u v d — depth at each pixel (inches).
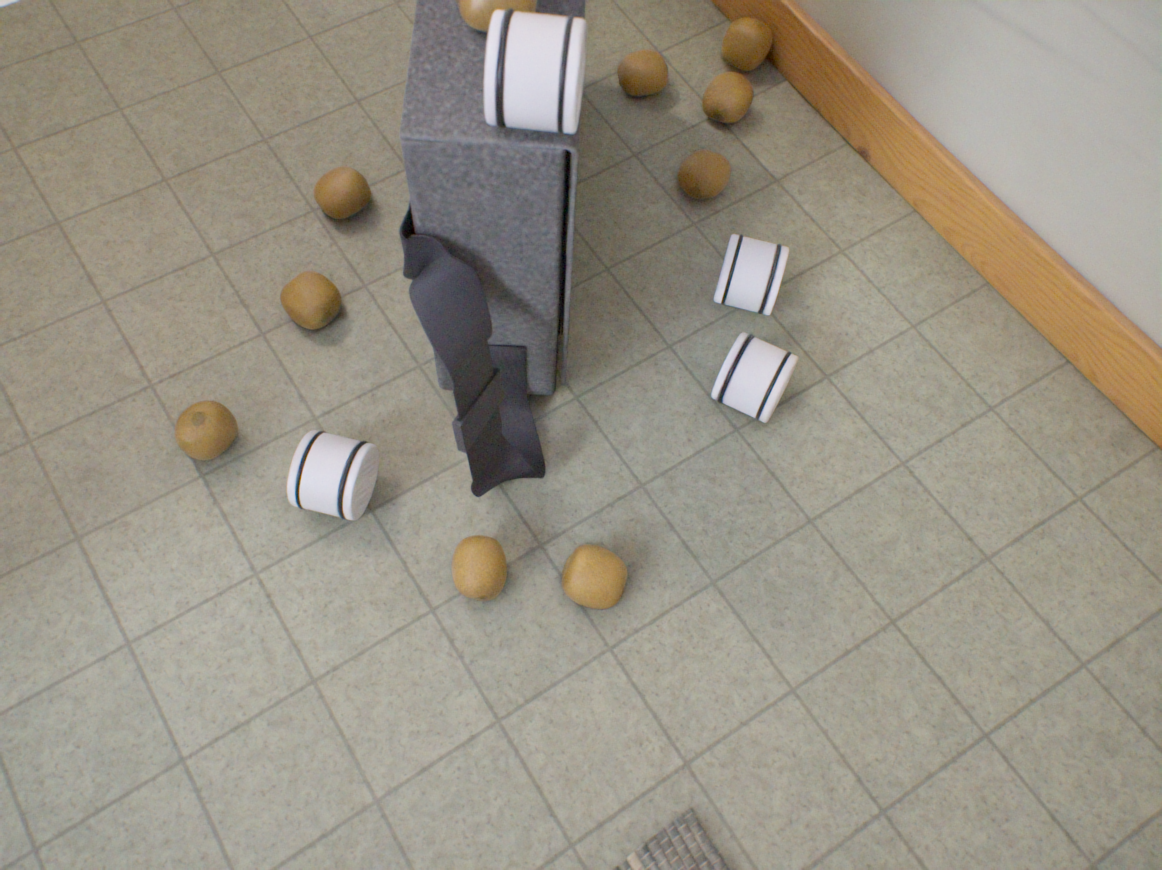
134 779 30.46
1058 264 36.34
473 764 30.89
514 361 33.61
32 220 39.26
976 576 34.16
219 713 31.34
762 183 41.43
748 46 42.72
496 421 32.69
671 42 44.77
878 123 40.39
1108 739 31.97
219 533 33.91
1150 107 31.31
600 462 35.54
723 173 39.94
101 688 31.59
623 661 32.42
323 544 33.84
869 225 40.63
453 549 33.91
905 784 31.11
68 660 31.94
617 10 45.52
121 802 30.18
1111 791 31.30
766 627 33.09
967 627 33.36
